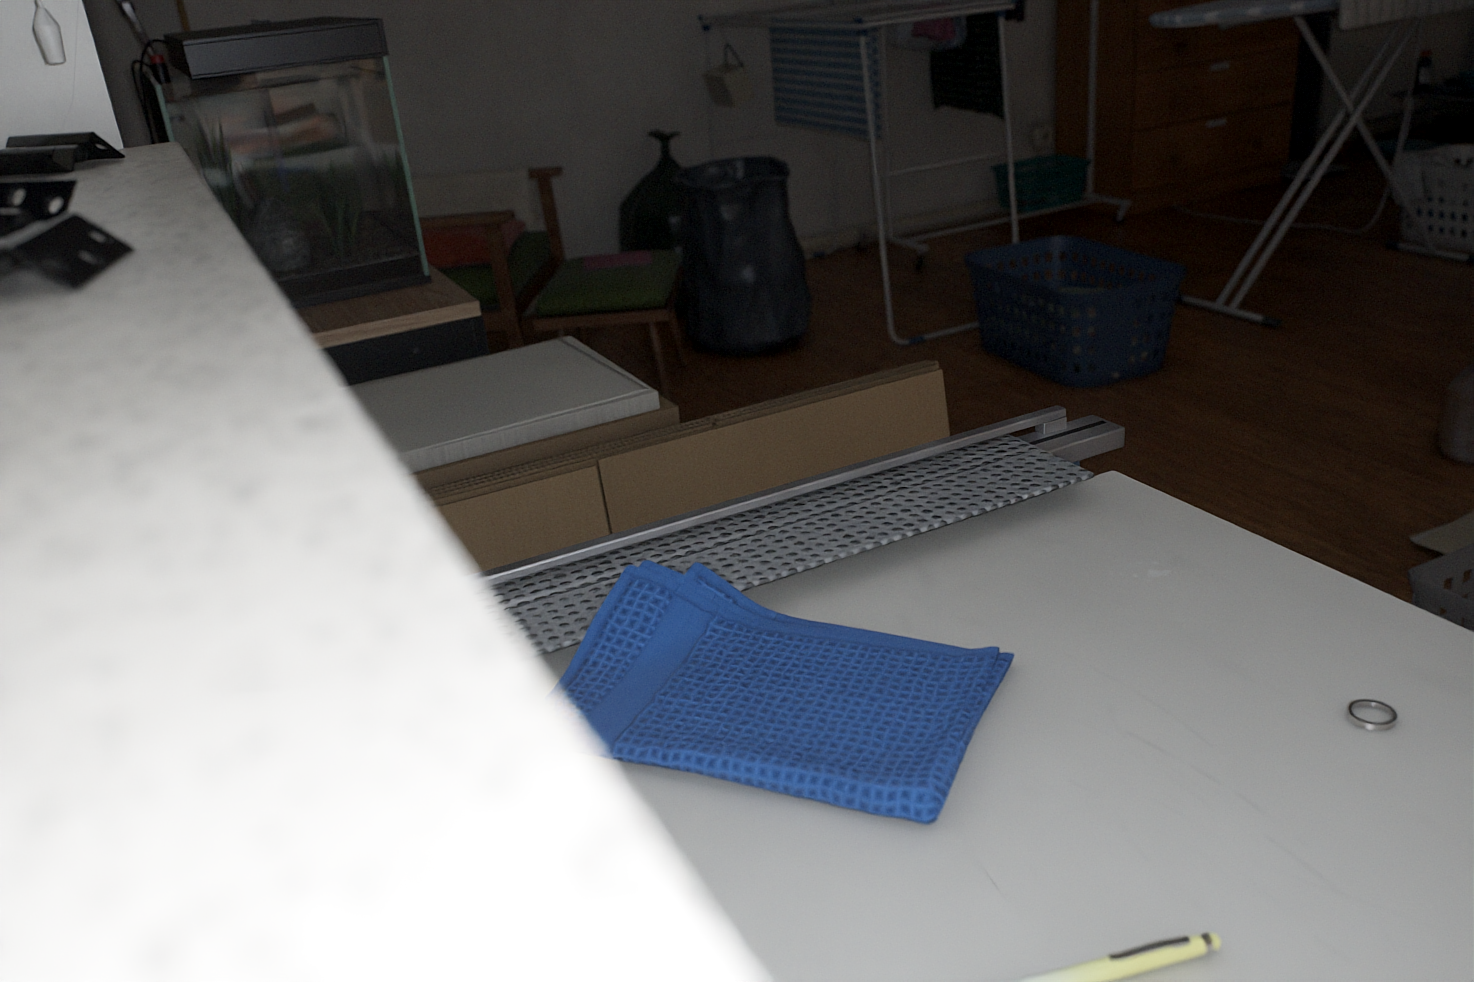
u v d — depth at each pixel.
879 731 0.667
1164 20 3.245
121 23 3.598
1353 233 4.423
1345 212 4.714
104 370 0.324
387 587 0.194
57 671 0.179
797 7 4.221
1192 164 4.994
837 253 4.856
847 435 1.511
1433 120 6.214
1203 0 4.748
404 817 0.140
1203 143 4.984
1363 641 0.723
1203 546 0.847
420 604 0.187
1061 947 0.531
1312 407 2.984
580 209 4.399
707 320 3.746
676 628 0.772
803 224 4.820
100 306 0.393
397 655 0.174
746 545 0.880
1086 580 0.819
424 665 0.171
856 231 4.921
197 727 0.162
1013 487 2.722
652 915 0.122
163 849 0.139
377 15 3.896
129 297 0.401
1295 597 0.775
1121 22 4.700
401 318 1.659
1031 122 5.144
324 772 0.150
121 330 0.362
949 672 0.712
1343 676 0.693
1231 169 5.098
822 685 0.713
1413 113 6.144
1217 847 0.578
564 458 1.389
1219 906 0.544
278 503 0.229
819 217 4.842
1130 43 4.687
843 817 0.622
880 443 1.533
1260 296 3.837
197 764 0.154
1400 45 3.636
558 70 4.204
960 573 0.843
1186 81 4.840
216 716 0.164
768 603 0.829
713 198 3.549
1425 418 2.862
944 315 3.959
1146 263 3.379
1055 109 5.154
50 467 0.259
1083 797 0.619
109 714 0.167
